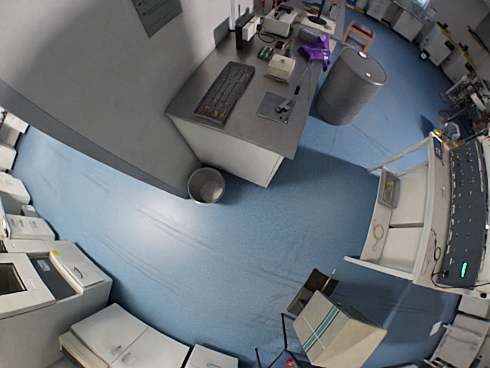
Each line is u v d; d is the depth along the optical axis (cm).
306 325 88.2
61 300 64.5
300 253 143.8
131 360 70.9
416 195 109.1
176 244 145.6
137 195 154.4
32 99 17.7
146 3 31.4
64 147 168.6
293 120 75.1
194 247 145.2
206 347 123.4
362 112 173.7
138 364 70.8
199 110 76.0
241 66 81.4
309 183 156.2
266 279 139.5
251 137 73.3
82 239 143.9
